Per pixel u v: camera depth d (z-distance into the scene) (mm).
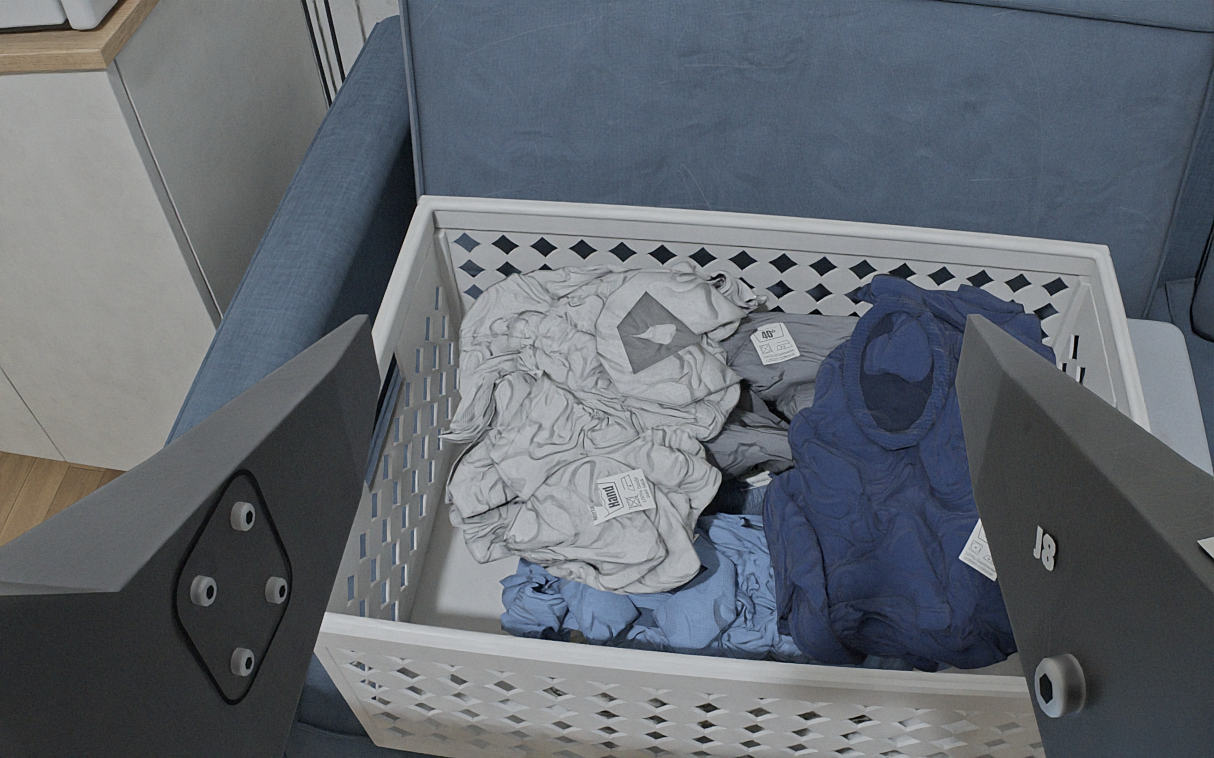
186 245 1087
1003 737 658
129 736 78
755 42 896
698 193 994
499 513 711
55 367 1295
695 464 728
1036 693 97
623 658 616
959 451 740
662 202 1006
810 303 906
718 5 882
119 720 77
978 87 879
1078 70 853
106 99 920
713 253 876
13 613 64
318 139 1115
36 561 80
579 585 730
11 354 1290
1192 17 816
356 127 1117
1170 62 834
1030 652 104
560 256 905
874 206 969
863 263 1005
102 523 85
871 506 730
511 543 691
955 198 950
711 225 850
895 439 742
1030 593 104
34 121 954
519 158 1002
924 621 695
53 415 1394
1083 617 92
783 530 723
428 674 689
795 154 956
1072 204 931
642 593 675
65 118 945
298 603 109
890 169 945
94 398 1337
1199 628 73
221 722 93
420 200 879
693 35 901
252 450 97
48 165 1000
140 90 955
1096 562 90
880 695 601
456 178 1029
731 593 736
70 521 86
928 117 907
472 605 912
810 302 905
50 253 1112
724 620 722
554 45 929
